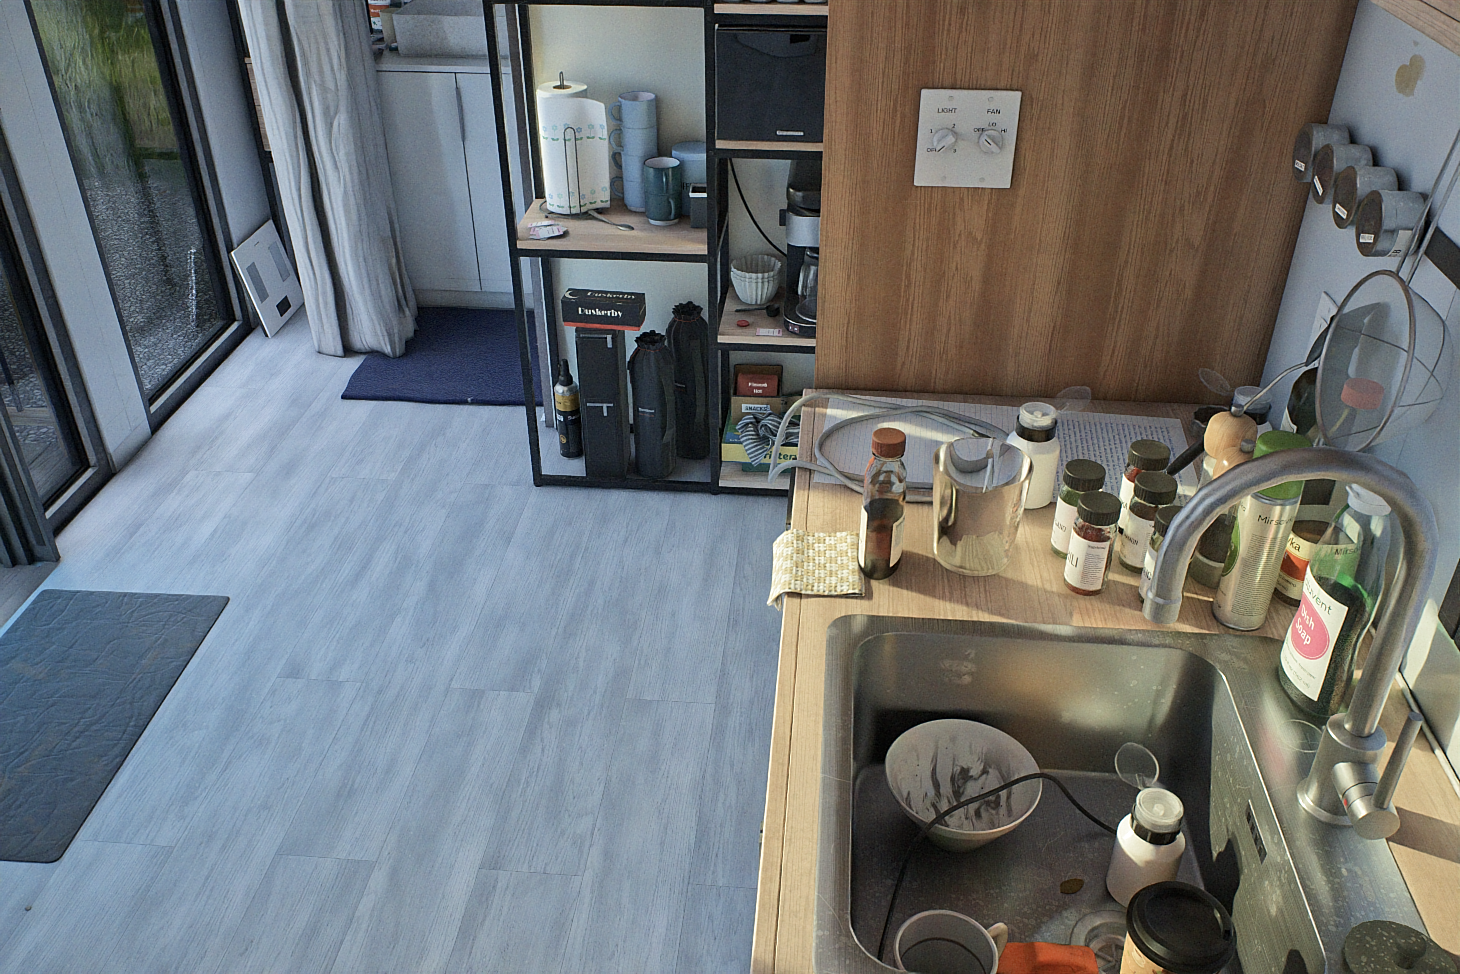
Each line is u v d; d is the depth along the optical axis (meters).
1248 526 1.188
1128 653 1.229
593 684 2.557
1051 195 1.508
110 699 2.514
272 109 3.386
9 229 2.844
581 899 2.103
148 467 3.272
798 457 1.527
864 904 1.172
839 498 1.449
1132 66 1.419
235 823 2.245
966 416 1.594
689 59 2.873
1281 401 1.539
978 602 1.284
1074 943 1.134
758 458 3.074
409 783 2.326
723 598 2.798
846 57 1.442
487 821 2.248
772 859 1.002
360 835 2.221
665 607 2.771
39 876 2.145
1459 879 0.985
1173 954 0.939
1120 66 1.420
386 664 2.610
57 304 2.986
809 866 0.996
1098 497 1.258
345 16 3.387
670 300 3.207
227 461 3.297
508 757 2.383
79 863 2.169
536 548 2.962
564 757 2.382
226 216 3.783
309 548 2.963
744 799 2.292
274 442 3.380
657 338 3.039
